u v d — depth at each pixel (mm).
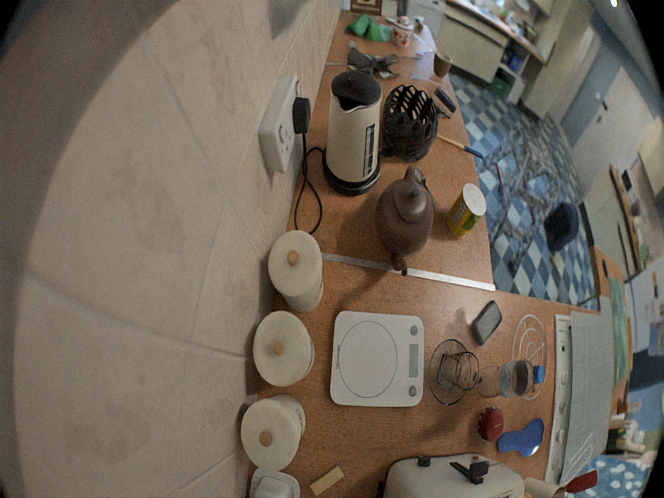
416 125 630
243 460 360
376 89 392
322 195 580
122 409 104
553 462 272
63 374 54
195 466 199
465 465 294
